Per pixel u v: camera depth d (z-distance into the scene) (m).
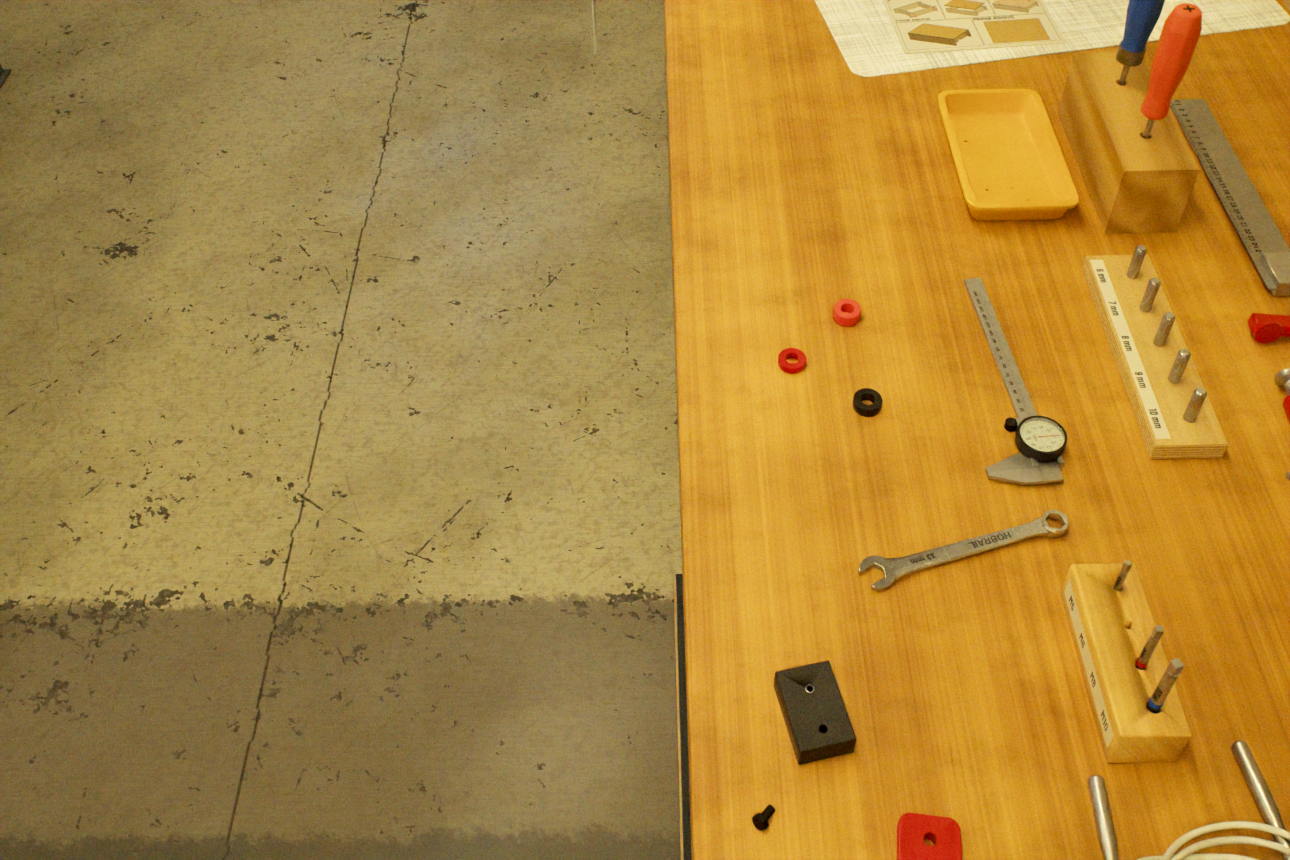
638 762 1.794
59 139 2.838
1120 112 1.169
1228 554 0.917
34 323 2.431
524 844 1.715
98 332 2.411
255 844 1.722
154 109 2.911
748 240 1.164
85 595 2.003
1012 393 1.021
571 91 2.933
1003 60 1.358
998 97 1.276
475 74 2.987
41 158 2.790
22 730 1.844
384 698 1.870
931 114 1.293
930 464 0.979
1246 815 0.783
